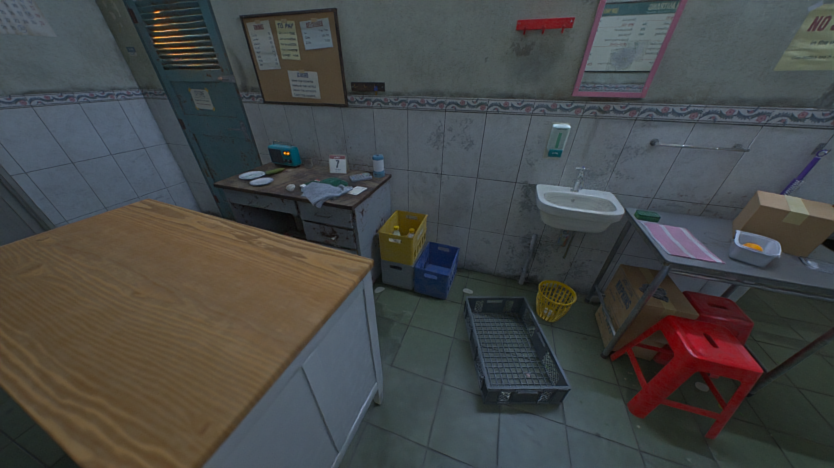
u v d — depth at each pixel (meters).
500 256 1.997
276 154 2.032
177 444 0.414
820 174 1.195
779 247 1.041
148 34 1.996
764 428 1.203
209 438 0.421
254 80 1.900
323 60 1.650
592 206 1.494
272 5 1.591
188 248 0.873
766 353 1.526
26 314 0.635
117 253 0.849
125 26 2.022
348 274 0.762
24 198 1.852
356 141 1.888
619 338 1.390
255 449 0.534
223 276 0.754
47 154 1.911
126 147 2.309
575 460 1.105
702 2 1.050
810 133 1.139
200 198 2.885
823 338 1.069
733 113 1.183
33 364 0.527
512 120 1.492
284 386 0.569
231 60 1.876
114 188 2.284
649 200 1.477
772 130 1.173
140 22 1.962
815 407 1.277
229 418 0.445
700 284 1.623
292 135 2.043
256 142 2.200
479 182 1.747
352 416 0.981
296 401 0.630
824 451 1.128
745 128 1.198
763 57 1.072
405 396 1.324
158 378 0.503
